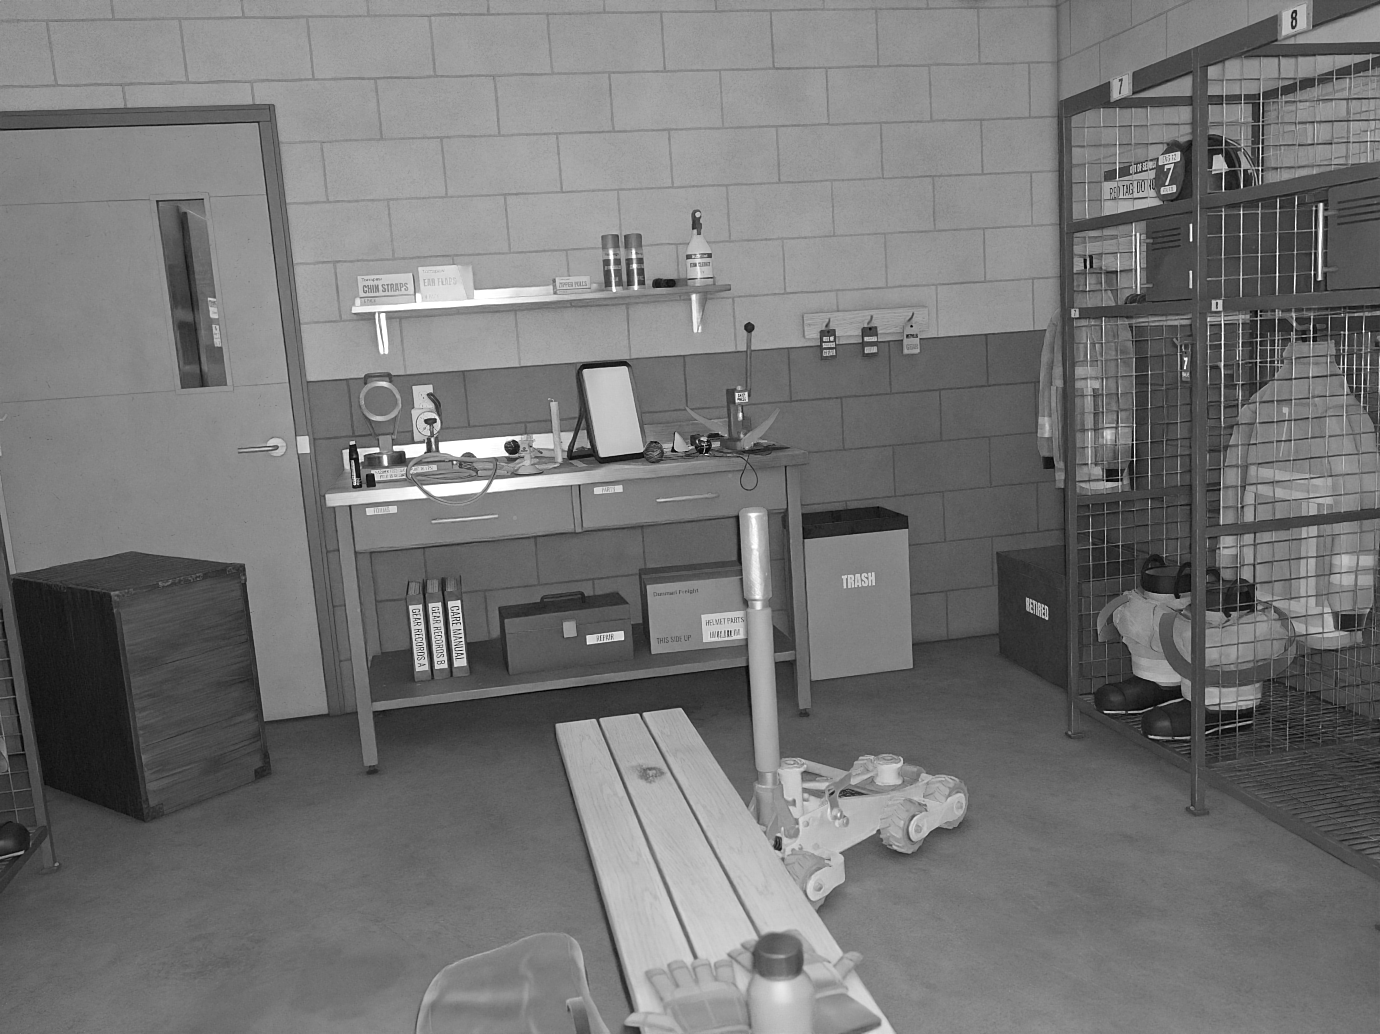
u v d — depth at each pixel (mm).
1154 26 3929
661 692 4356
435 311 4212
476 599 4390
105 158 3918
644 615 4187
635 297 4261
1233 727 3204
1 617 4057
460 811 3368
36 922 2860
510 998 1880
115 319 3995
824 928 1696
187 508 4129
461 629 3890
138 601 3396
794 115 4371
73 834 3388
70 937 2773
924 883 2759
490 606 4404
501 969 1958
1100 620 3438
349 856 3117
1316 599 3213
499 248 4225
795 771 2754
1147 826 2980
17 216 3890
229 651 3635
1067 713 3844
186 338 5283
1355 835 2856
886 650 4418
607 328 4344
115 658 3382
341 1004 2410
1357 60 3096
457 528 3652
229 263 4042
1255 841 2860
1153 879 2706
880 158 4460
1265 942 2412
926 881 2768
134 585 3428
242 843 3246
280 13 3971
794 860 2647
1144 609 3307
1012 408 4715
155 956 2657
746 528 2621
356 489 3576
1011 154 4562
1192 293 2838
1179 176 3061
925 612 4766
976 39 4469
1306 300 2470
